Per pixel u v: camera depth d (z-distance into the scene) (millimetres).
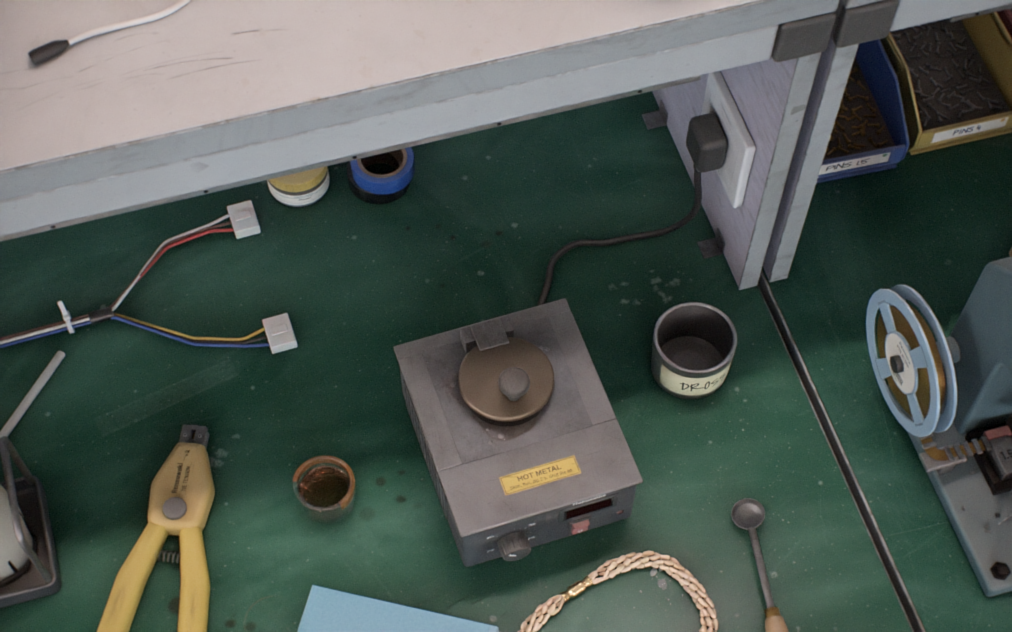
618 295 1411
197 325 1393
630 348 1385
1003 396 1281
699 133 1303
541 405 1239
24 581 1271
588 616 1265
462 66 1032
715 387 1351
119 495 1313
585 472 1233
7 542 1223
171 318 1396
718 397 1362
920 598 1275
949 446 1297
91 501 1310
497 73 1045
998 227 1450
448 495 1222
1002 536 1285
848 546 1296
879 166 1476
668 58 1087
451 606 1268
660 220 1451
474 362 1256
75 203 1037
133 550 1267
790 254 1384
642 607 1269
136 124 1005
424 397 1263
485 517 1213
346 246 1434
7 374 1367
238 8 1053
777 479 1325
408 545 1293
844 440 1343
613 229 1445
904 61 1448
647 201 1461
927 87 1504
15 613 1262
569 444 1244
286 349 1379
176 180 1046
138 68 1027
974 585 1280
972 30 1526
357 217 1450
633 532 1300
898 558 1291
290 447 1336
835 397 1363
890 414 1355
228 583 1276
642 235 1436
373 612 1254
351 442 1338
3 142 998
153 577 1278
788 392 1365
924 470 1330
